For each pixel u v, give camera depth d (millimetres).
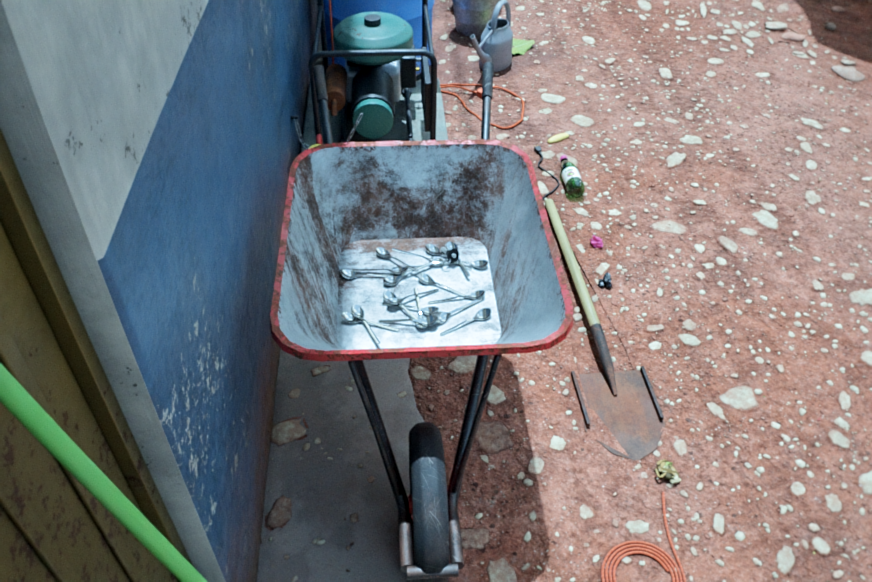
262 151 2015
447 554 1488
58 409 883
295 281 1638
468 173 1998
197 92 1316
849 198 2862
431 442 1559
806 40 3920
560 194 2832
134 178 975
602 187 2876
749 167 3006
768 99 3427
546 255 1668
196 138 1301
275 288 1545
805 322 2353
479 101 3337
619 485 1909
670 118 3263
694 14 4131
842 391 2138
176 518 1243
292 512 1827
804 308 2401
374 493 1872
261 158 1996
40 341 844
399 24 2738
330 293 1830
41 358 845
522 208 1859
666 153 3066
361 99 2700
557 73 3556
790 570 1732
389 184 1993
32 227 789
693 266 2543
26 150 745
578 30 3931
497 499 1870
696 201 2813
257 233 1894
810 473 1937
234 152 1631
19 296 798
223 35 1544
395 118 3023
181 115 1209
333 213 1987
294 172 1858
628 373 2177
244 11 1785
